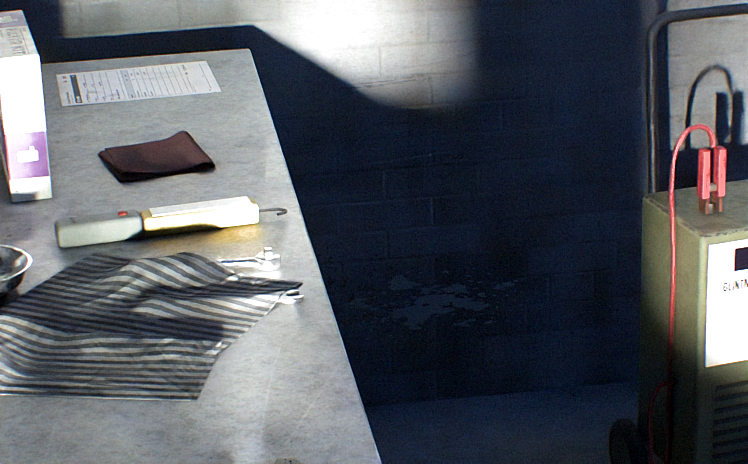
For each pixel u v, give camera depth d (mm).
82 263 2472
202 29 3735
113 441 1978
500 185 3948
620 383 4153
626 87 3913
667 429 3511
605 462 3801
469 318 4045
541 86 3884
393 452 3877
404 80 3835
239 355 2179
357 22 3778
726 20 3894
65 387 2106
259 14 3742
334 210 3912
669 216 3363
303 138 3847
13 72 2651
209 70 3363
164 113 3119
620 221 4018
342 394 2071
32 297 2364
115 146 2956
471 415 4028
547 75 3878
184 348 2180
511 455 3846
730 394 3414
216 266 2416
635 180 3990
